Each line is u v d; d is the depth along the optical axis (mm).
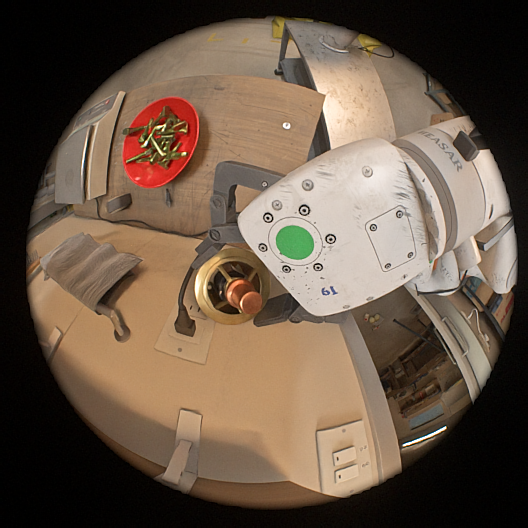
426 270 293
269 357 197
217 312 147
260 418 122
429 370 1959
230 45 358
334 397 156
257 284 172
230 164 83
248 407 131
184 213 370
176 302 220
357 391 164
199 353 167
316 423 122
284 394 154
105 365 95
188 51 315
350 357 219
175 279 269
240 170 85
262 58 479
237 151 304
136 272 245
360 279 87
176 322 170
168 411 96
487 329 416
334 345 237
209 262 141
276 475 58
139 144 228
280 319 143
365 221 67
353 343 236
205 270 139
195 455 60
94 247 183
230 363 175
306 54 211
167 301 223
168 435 71
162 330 173
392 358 2791
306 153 309
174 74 455
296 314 137
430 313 651
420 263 70
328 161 61
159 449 51
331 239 77
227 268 148
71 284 100
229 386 148
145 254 297
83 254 157
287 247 88
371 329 1925
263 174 84
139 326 167
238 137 287
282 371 183
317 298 107
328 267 88
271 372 178
